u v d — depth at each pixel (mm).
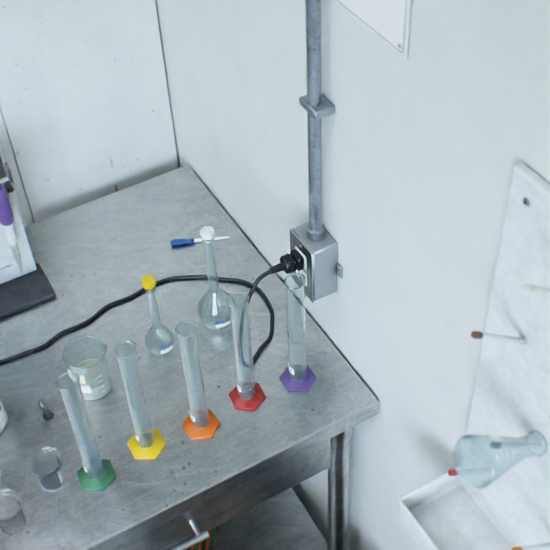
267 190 1754
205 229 1624
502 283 1127
